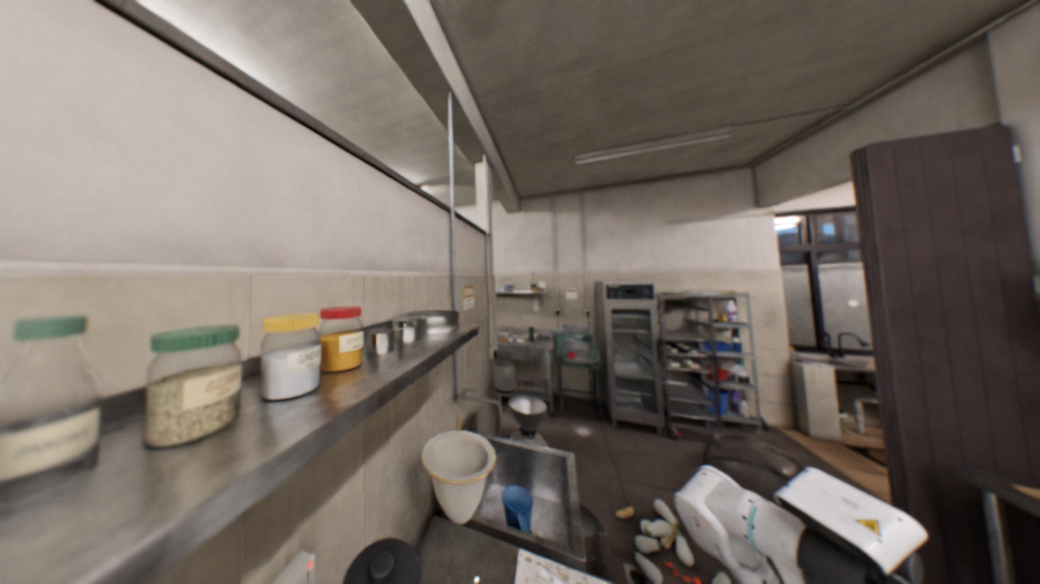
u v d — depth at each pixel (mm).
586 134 2302
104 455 250
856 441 2610
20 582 144
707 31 1345
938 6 1243
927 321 1363
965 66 1490
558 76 1625
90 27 316
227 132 446
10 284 259
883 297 1429
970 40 1434
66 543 165
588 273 3701
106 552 159
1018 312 1259
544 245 3955
